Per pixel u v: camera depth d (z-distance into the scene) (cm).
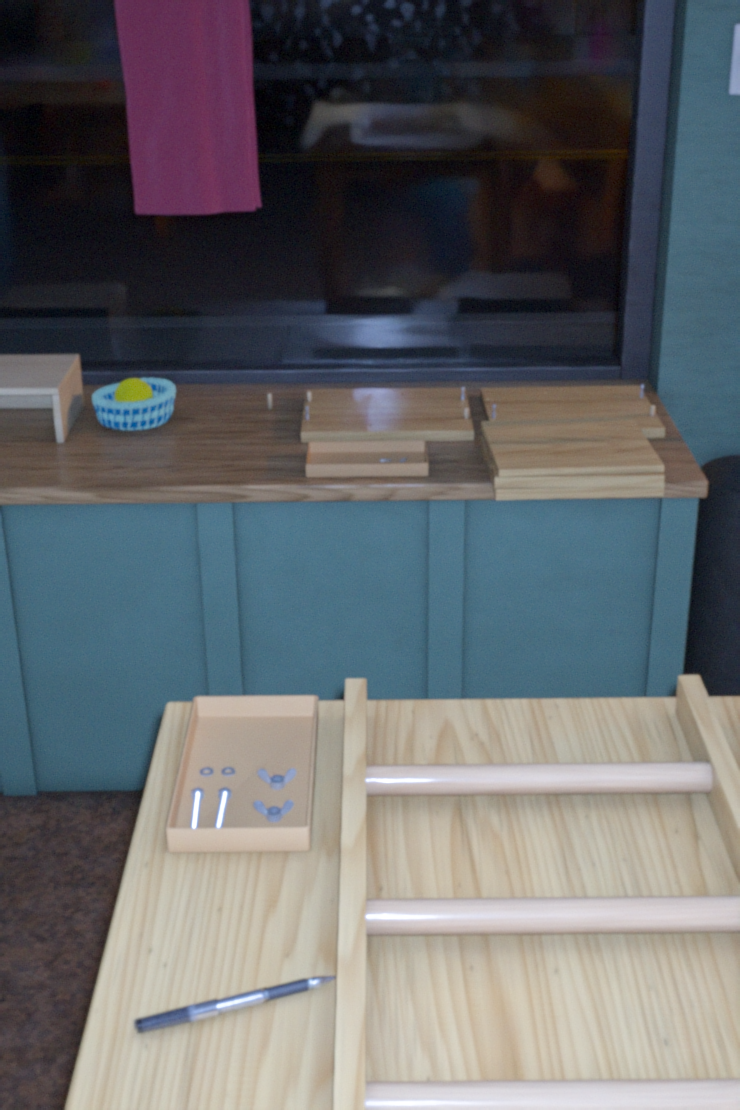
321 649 247.4
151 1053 91.1
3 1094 194.0
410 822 113.4
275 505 236.2
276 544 239.1
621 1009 94.2
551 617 244.9
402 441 244.0
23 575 241.5
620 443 234.3
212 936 101.3
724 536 262.9
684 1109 83.4
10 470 239.5
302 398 272.1
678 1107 83.4
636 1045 91.3
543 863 108.5
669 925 99.0
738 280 263.7
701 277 263.5
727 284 264.0
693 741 120.8
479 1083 84.5
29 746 254.1
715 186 256.7
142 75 240.8
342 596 243.2
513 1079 88.8
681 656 246.7
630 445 233.4
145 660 248.3
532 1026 92.9
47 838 246.7
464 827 112.8
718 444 277.0
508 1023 93.2
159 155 245.6
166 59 239.5
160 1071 89.7
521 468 224.6
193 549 239.5
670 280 263.7
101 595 243.1
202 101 241.8
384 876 107.2
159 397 254.7
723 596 267.3
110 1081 89.0
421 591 242.8
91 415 264.4
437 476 235.0
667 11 252.9
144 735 254.6
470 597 243.3
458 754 122.3
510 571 241.2
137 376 280.6
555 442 235.1
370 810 115.0
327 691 250.9
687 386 272.2
